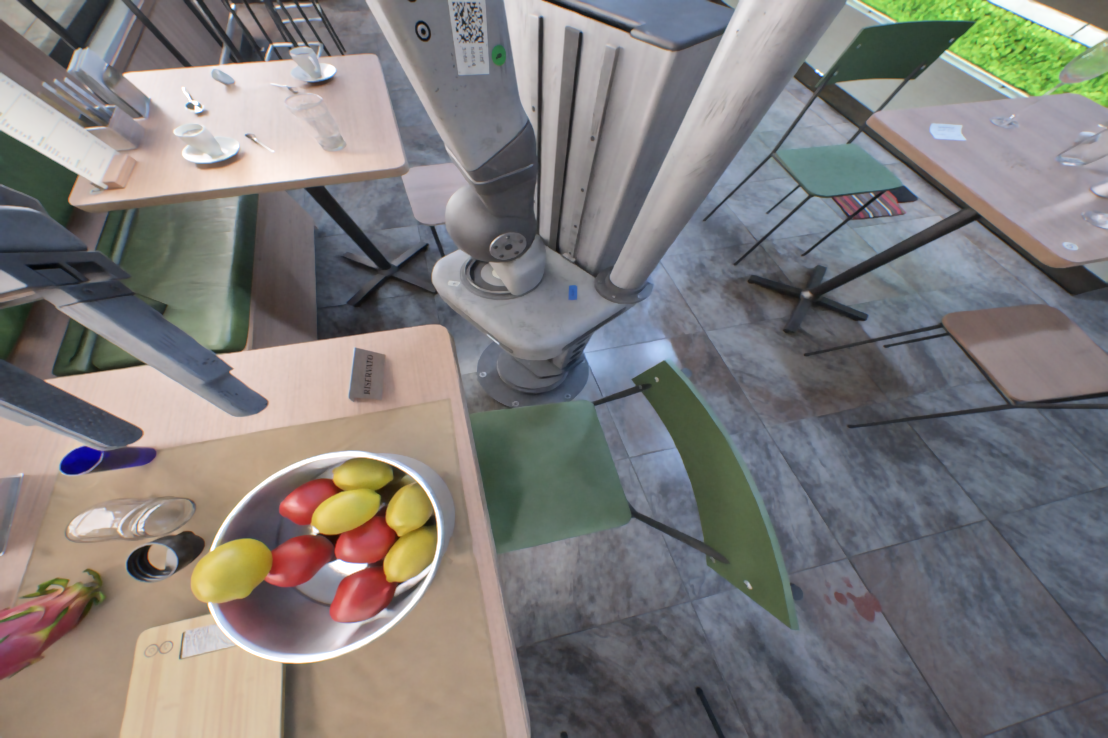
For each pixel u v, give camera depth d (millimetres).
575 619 907
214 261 887
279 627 290
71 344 769
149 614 329
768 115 2048
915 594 948
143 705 286
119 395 430
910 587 956
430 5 144
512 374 1086
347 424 418
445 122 198
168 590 338
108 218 959
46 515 366
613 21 206
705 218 1600
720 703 837
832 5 139
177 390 435
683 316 1363
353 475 341
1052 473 1108
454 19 152
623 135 254
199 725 281
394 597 337
